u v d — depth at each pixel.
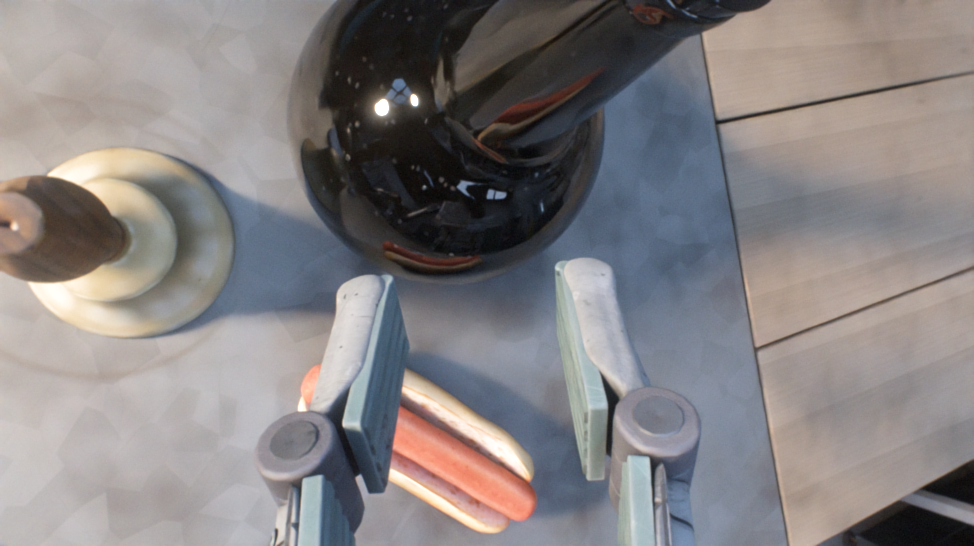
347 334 0.131
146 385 0.270
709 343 0.384
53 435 0.258
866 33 0.428
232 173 0.281
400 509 0.313
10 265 0.128
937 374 0.465
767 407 0.404
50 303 0.249
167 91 0.270
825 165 0.418
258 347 0.287
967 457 0.480
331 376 0.122
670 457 0.101
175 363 0.274
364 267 0.304
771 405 0.404
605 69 0.148
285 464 0.106
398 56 0.209
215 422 0.281
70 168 0.250
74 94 0.258
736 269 0.391
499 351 0.332
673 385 0.375
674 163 0.371
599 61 0.146
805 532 0.418
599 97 0.164
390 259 0.246
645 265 0.365
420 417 0.289
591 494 0.355
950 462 0.473
